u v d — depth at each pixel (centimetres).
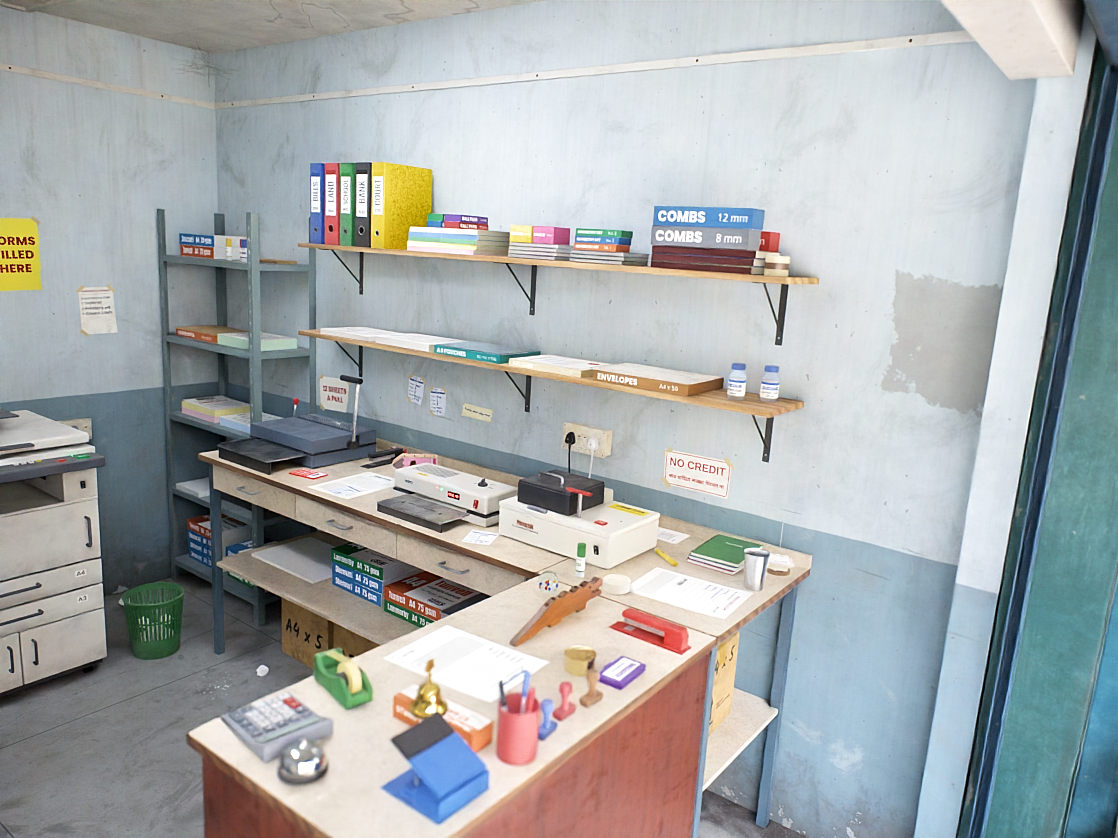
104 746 285.7
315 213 327.4
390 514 273.2
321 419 351.4
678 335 266.3
